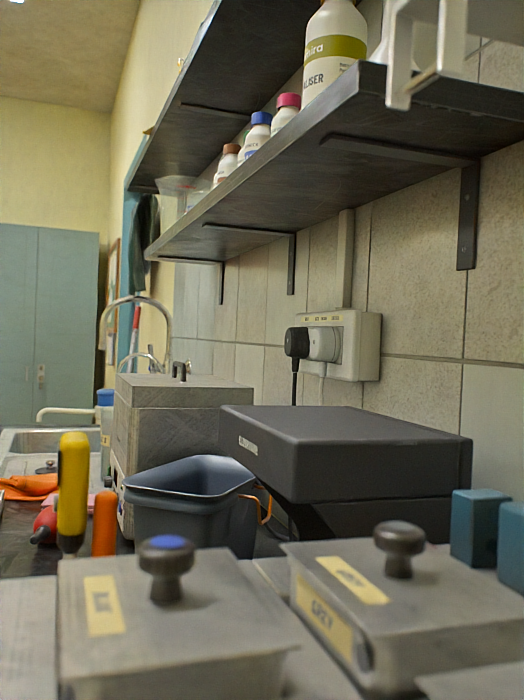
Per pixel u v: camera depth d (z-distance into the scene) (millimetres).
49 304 4724
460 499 397
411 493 453
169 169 1712
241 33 928
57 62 4330
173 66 2313
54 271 4727
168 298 2240
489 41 578
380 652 245
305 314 875
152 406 889
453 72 274
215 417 918
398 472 449
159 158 1609
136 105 3465
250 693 224
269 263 1151
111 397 2206
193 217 967
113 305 1723
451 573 305
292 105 788
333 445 431
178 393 901
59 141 5160
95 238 4820
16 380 4664
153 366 1761
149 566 252
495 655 259
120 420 994
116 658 212
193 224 995
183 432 903
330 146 551
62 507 386
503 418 538
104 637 226
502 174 551
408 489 452
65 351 4773
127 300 1736
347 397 825
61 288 4748
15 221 5069
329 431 471
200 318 1694
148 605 254
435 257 644
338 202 790
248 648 223
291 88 1074
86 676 202
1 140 5016
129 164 3723
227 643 226
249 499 783
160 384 923
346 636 263
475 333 578
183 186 1349
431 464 458
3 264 4609
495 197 559
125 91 4125
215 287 1544
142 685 211
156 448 891
